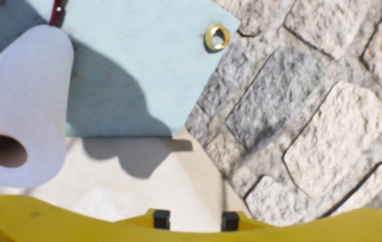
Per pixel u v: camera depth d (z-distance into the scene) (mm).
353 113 273
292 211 362
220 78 560
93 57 282
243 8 492
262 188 434
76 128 358
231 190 518
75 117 339
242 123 494
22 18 150
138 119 454
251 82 484
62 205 243
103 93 346
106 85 338
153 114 472
